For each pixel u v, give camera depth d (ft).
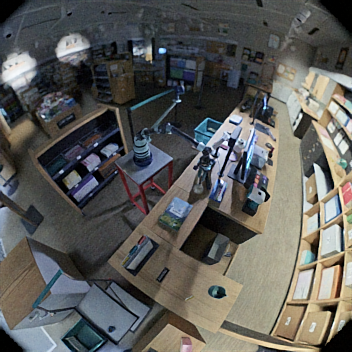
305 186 6.813
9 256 2.213
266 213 3.075
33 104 11.609
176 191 3.475
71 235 5.333
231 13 10.426
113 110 5.021
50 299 2.035
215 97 15.336
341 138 5.032
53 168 4.026
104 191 6.923
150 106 13.037
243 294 4.014
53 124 8.140
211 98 15.004
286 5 3.717
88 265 4.619
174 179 7.504
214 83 19.061
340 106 5.238
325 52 6.855
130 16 14.516
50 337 2.121
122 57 21.011
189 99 14.402
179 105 13.252
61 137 3.981
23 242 2.621
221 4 8.109
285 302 3.232
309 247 4.502
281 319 2.748
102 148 6.087
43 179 7.254
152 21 20.767
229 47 17.900
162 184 7.290
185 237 2.774
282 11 4.976
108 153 5.784
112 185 7.173
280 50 12.612
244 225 2.988
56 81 16.434
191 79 14.577
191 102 13.863
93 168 5.428
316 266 3.156
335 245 2.631
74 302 3.099
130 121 6.719
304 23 4.964
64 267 3.648
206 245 3.823
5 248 4.070
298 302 2.638
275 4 4.346
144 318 3.292
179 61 13.621
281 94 17.238
